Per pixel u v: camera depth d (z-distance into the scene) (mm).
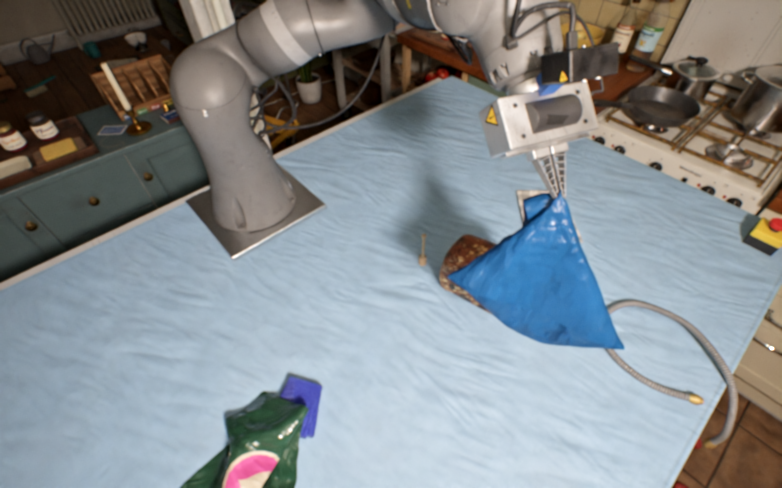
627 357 859
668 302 952
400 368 847
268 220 1095
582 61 413
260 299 966
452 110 1544
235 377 836
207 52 841
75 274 1022
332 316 933
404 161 1329
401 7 623
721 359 824
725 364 818
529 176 1272
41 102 3376
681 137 1399
